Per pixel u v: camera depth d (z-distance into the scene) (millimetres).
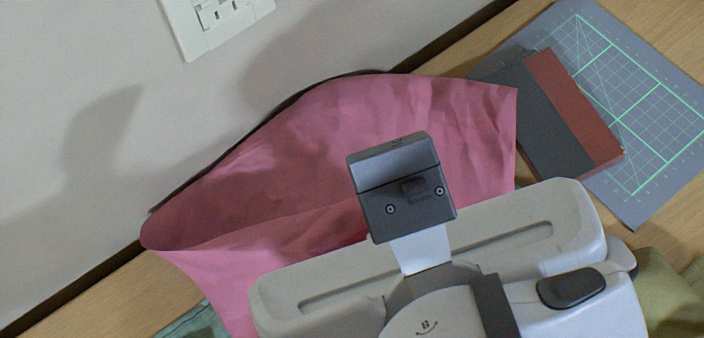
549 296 413
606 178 700
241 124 701
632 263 462
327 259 523
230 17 577
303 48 675
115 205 674
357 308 461
